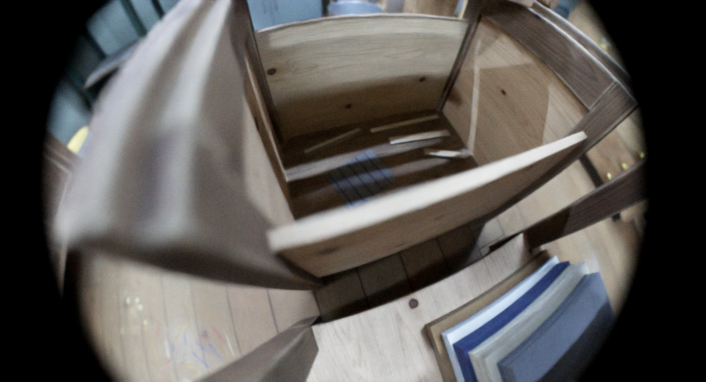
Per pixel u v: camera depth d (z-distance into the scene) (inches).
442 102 30.61
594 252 26.74
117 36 51.21
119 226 2.02
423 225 12.61
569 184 34.56
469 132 27.70
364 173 26.48
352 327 17.58
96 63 43.80
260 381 5.24
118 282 23.94
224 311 24.41
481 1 16.01
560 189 33.90
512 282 17.47
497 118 21.81
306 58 19.62
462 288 19.01
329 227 7.77
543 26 11.17
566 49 10.15
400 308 18.38
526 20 12.45
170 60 3.96
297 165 27.12
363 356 16.22
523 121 18.16
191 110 3.56
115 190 2.08
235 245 4.29
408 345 16.61
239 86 7.91
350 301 25.98
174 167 2.91
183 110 3.55
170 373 18.62
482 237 29.77
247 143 10.92
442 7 58.01
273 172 17.73
